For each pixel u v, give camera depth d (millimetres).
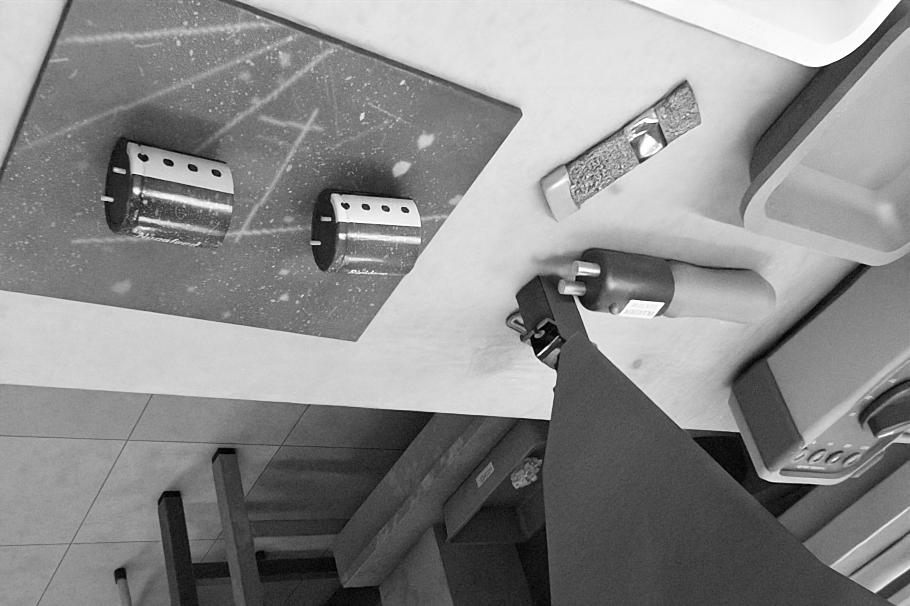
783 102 396
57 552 2106
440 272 398
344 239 325
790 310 531
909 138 443
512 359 466
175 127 295
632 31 338
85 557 2160
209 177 295
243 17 276
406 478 1931
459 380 463
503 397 489
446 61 318
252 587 1916
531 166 370
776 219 412
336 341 407
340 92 308
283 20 284
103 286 332
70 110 278
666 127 373
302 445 2141
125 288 337
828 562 956
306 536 2059
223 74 287
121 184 287
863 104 412
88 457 1900
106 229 315
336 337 399
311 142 318
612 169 380
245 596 1898
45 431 1797
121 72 275
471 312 426
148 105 286
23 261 312
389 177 343
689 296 439
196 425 1949
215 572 2058
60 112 277
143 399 1830
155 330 363
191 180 291
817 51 341
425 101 323
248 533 1970
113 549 2177
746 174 424
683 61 358
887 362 498
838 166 439
